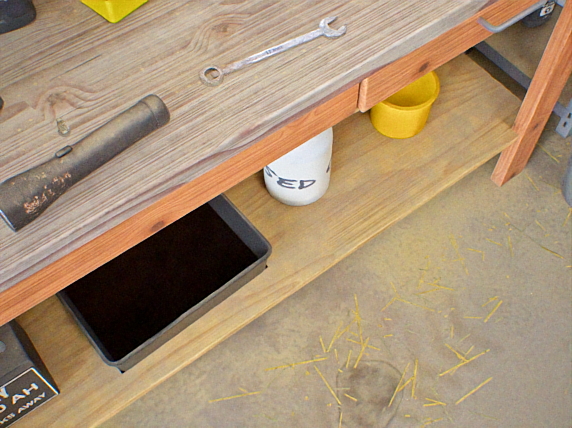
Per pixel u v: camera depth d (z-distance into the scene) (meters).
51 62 0.919
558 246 1.797
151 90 0.893
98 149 0.798
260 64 0.916
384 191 1.626
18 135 0.856
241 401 1.592
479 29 1.124
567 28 1.404
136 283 1.500
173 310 1.467
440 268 1.766
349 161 1.671
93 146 0.796
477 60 2.136
